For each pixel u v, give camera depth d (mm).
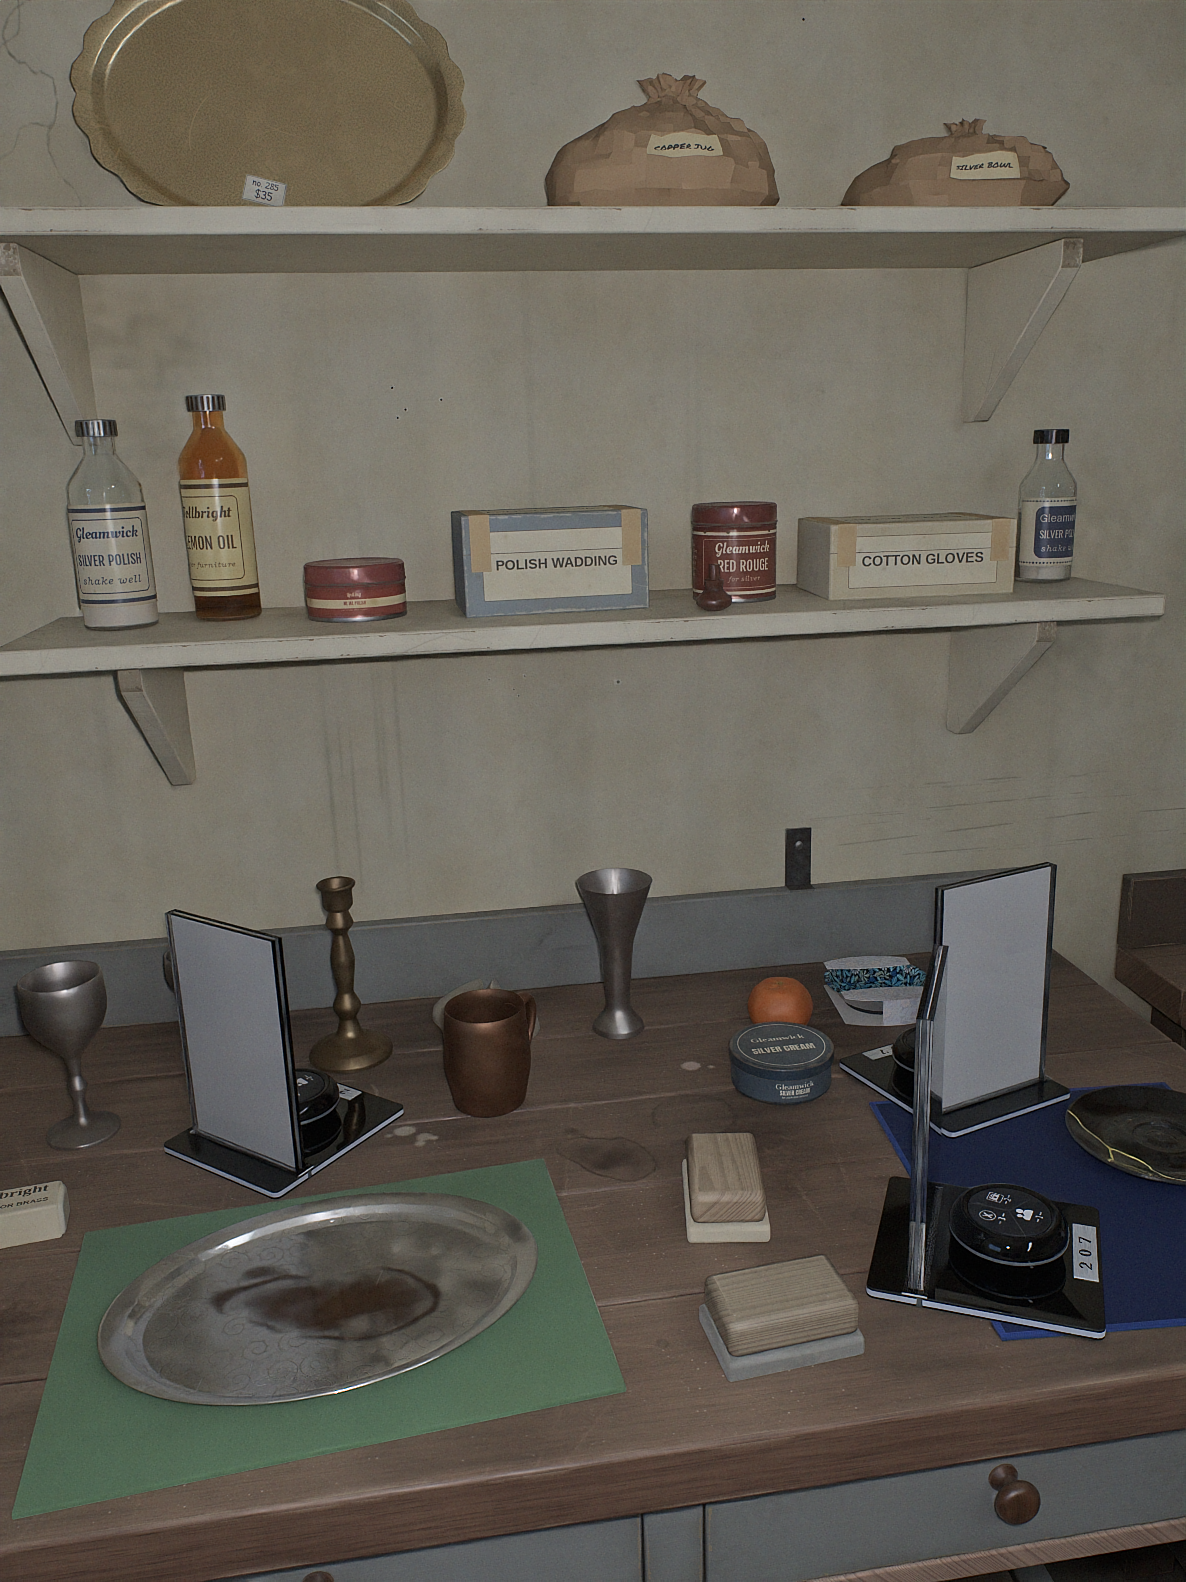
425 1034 1261
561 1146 1053
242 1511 698
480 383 1206
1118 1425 782
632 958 1368
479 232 967
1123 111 1236
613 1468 729
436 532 1237
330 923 1177
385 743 1284
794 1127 1072
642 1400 771
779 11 1162
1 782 1233
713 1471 741
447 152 1100
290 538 1216
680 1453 734
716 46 1161
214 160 1082
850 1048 1208
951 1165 1004
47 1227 943
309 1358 807
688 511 1271
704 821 1362
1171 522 1358
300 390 1182
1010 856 1434
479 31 1127
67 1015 1034
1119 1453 855
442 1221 944
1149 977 1421
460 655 1272
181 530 1198
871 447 1284
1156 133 1246
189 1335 831
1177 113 1244
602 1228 941
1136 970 1446
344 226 950
